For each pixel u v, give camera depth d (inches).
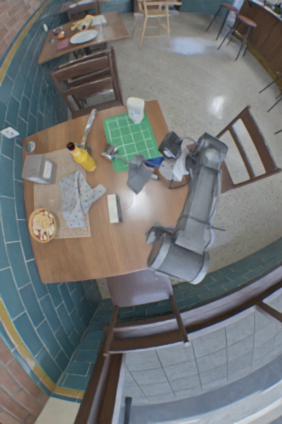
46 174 23.14
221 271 48.64
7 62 19.36
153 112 29.10
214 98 64.38
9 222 20.34
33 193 26.04
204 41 74.62
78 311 30.93
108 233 25.15
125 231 25.26
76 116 41.49
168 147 15.77
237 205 55.85
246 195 56.57
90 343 24.17
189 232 9.17
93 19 38.12
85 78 34.95
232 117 62.74
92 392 9.85
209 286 41.47
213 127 61.38
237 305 29.52
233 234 53.93
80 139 27.94
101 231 25.19
